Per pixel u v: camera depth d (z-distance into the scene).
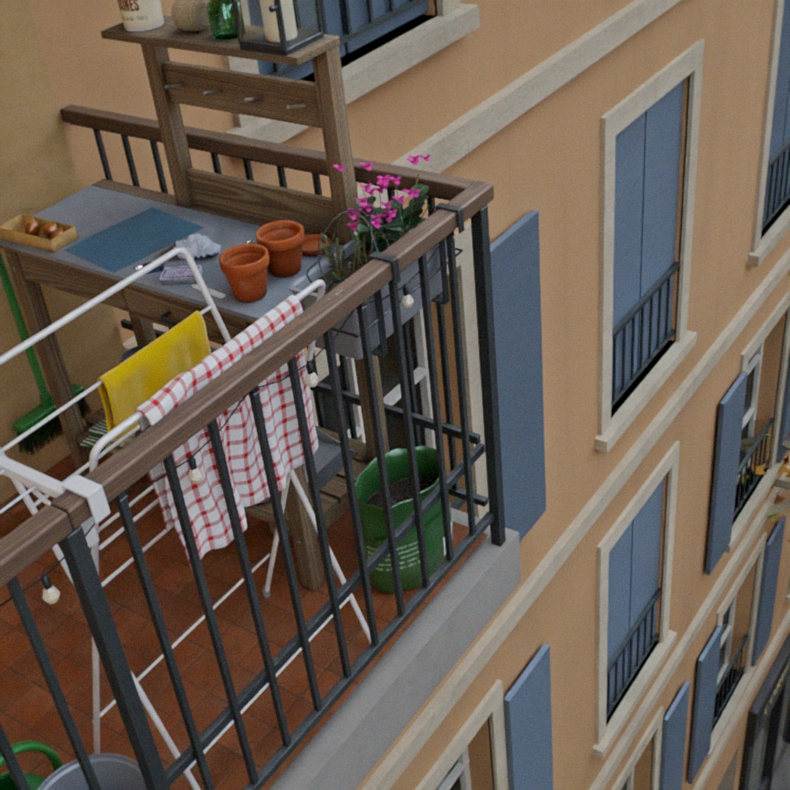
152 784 2.016
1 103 2.999
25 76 3.039
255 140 2.810
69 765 2.274
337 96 2.455
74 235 2.823
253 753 2.516
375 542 2.769
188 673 2.731
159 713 2.637
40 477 1.775
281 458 2.163
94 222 2.909
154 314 2.661
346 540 3.071
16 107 3.041
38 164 3.149
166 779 2.039
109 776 2.306
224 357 1.956
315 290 2.359
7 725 2.652
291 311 2.075
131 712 1.906
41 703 2.698
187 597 2.948
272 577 2.979
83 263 2.719
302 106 2.516
